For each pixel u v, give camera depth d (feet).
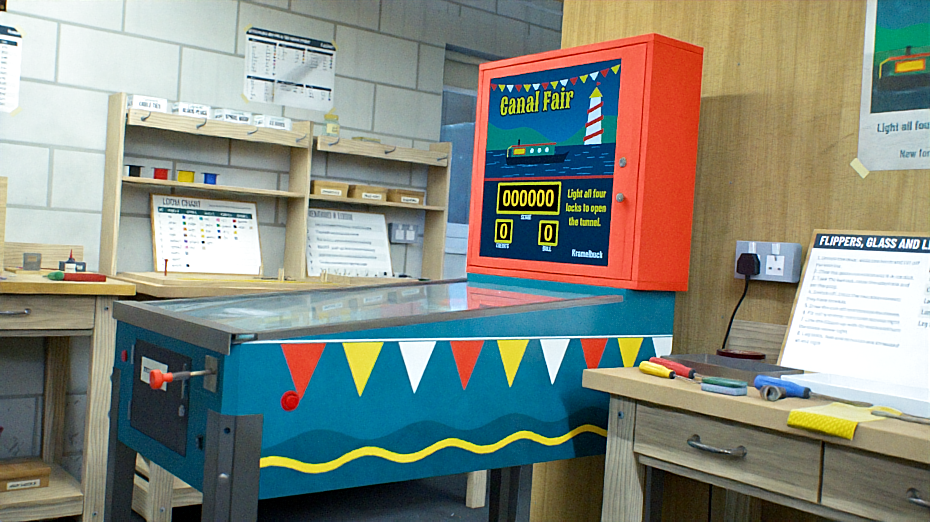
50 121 10.787
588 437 6.411
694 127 6.861
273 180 12.617
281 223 12.724
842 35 6.442
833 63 6.486
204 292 9.849
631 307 6.621
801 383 5.404
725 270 7.118
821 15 6.574
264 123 11.976
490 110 7.923
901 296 5.794
